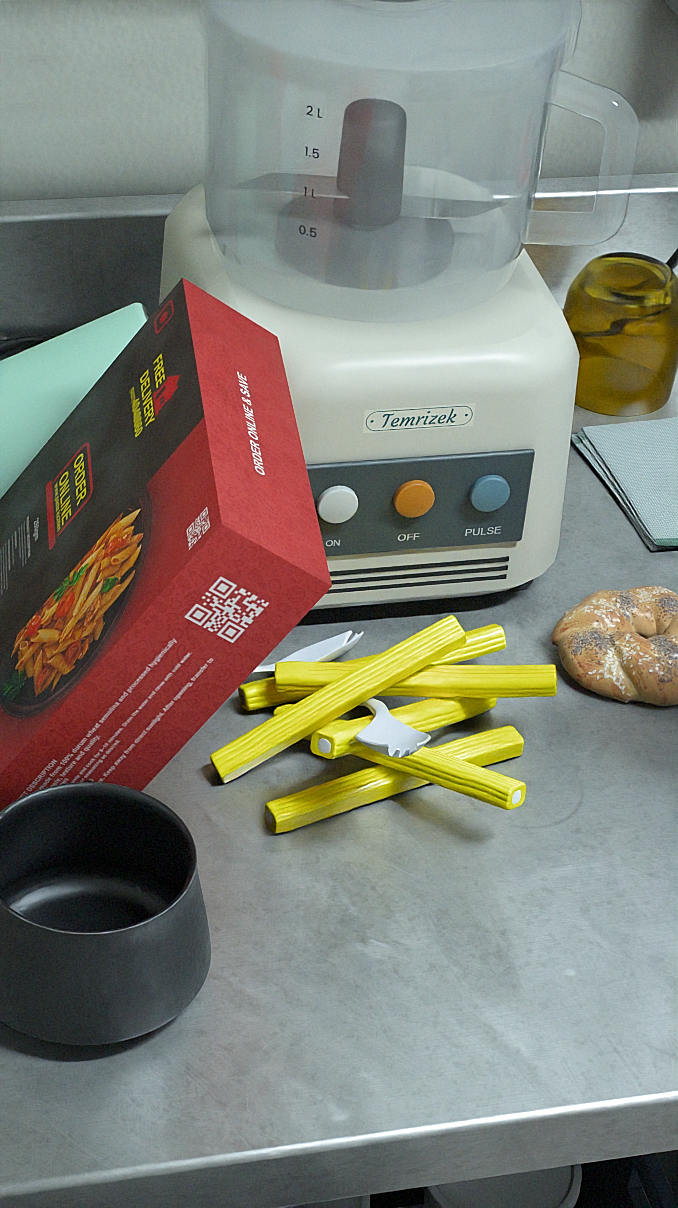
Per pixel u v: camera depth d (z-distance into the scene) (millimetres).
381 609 1276
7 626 1112
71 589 1069
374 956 1062
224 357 1099
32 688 1053
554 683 1164
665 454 1413
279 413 1095
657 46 1491
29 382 1202
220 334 1116
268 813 1122
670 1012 1047
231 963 1052
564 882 1111
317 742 1098
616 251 1542
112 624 1013
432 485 1209
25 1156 955
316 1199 992
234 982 1043
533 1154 1008
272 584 992
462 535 1235
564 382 1210
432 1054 1017
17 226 1426
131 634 999
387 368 1173
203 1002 1031
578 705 1221
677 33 1489
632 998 1053
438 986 1050
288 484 1043
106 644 1008
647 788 1171
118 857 1067
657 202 1525
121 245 1452
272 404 1097
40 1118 972
